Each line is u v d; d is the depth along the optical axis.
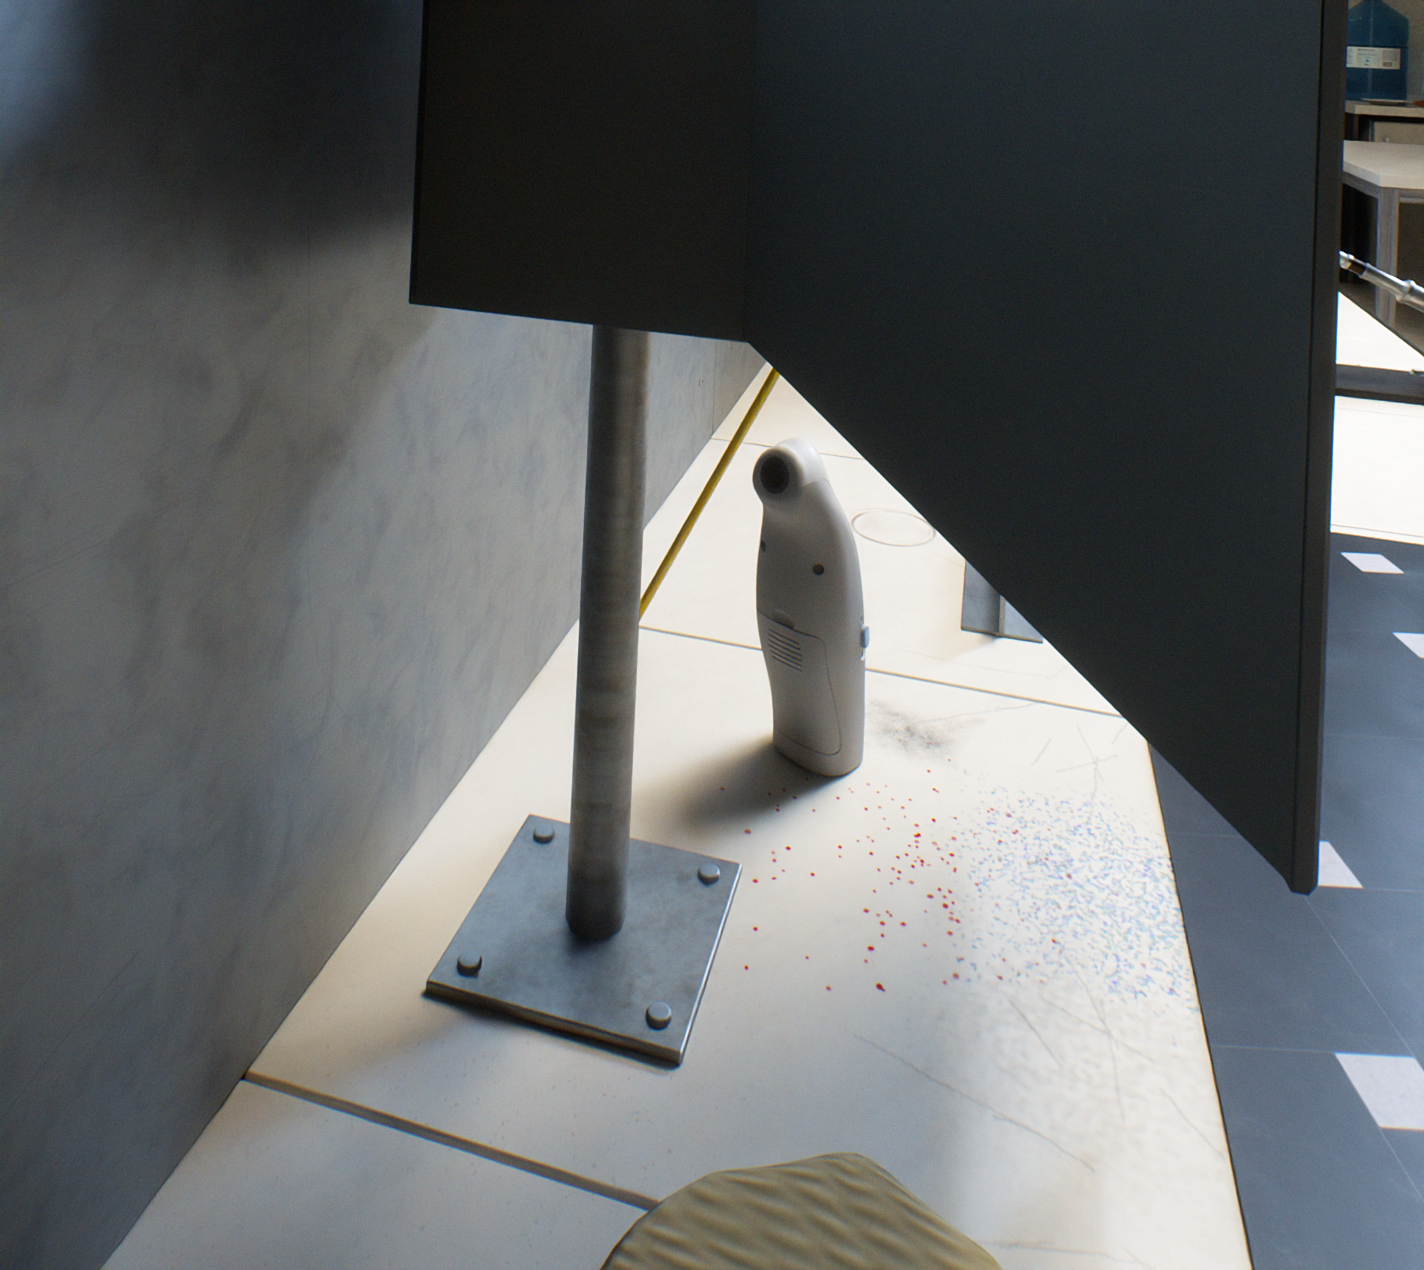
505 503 0.543
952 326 0.290
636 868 0.455
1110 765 0.538
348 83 0.400
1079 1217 0.331
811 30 0.339
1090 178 0.260
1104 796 0.516
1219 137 0.235
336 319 0.398
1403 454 0.971
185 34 0.320
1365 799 0.517
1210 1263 0.320
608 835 0.420
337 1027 0.384
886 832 0.487
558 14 0.378
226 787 0.350
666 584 0.695
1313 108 0.220
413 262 0.389
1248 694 0.225
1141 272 0.248
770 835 0.483
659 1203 0.329
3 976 0.272
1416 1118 0.363
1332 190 0.218
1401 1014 0.402
